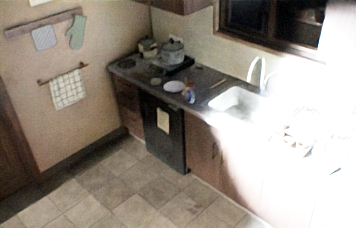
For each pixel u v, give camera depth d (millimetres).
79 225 2938
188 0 2661
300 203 2355
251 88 2890
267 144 2319
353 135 2314
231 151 2638
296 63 2540
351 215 2085
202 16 2997
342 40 1902
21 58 2721
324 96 2499
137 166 3480
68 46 2974
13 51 2654
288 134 2361
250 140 2366
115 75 3406
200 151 2943
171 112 2915
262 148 2317
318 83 2486
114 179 3351
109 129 3724
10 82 2735
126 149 3697
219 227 2852
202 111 2663
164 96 2880
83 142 3532
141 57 3411
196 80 3046
